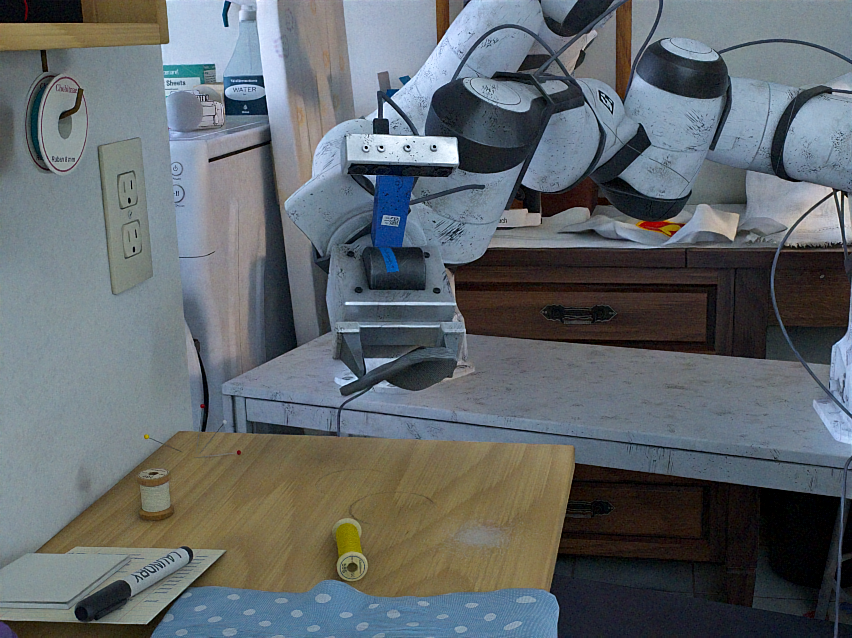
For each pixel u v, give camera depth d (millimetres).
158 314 999
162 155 1002
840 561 1398
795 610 2329
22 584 701
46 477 821
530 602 680
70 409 853
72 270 852
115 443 924
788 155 1425
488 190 1056
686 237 2047
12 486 778
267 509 857
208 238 1993
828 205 2207
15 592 686
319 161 1083
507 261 2100
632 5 2564
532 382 1721
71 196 849
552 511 837
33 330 800
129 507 868
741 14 2526
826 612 2197
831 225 2154
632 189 1384
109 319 911
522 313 2142
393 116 1654
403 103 1654
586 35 2085
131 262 935
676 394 1645
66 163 726
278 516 844
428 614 683
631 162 1353
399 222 957
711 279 2061
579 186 2390
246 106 2347
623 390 1670
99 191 891
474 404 1629
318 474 921
